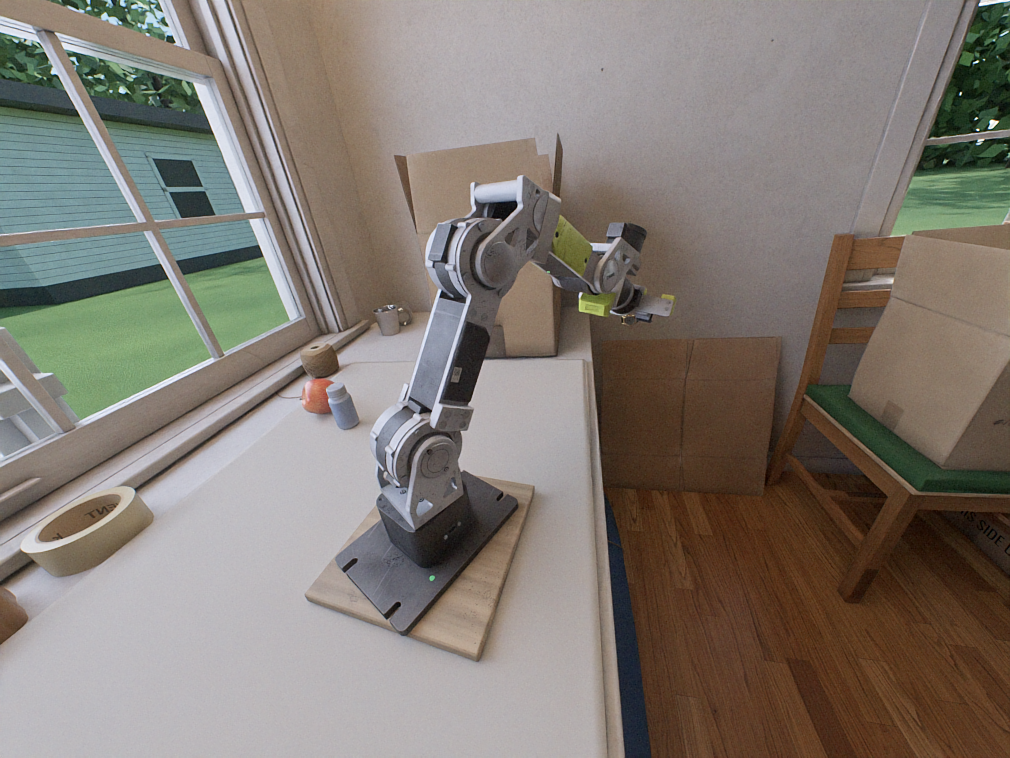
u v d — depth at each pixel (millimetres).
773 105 915
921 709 781
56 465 544
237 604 376
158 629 361
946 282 746
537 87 982
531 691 287
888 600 973
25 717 306
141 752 278
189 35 764
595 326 1277
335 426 663
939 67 822
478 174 680
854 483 1326
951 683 813
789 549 1126
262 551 432
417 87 1030
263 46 823
